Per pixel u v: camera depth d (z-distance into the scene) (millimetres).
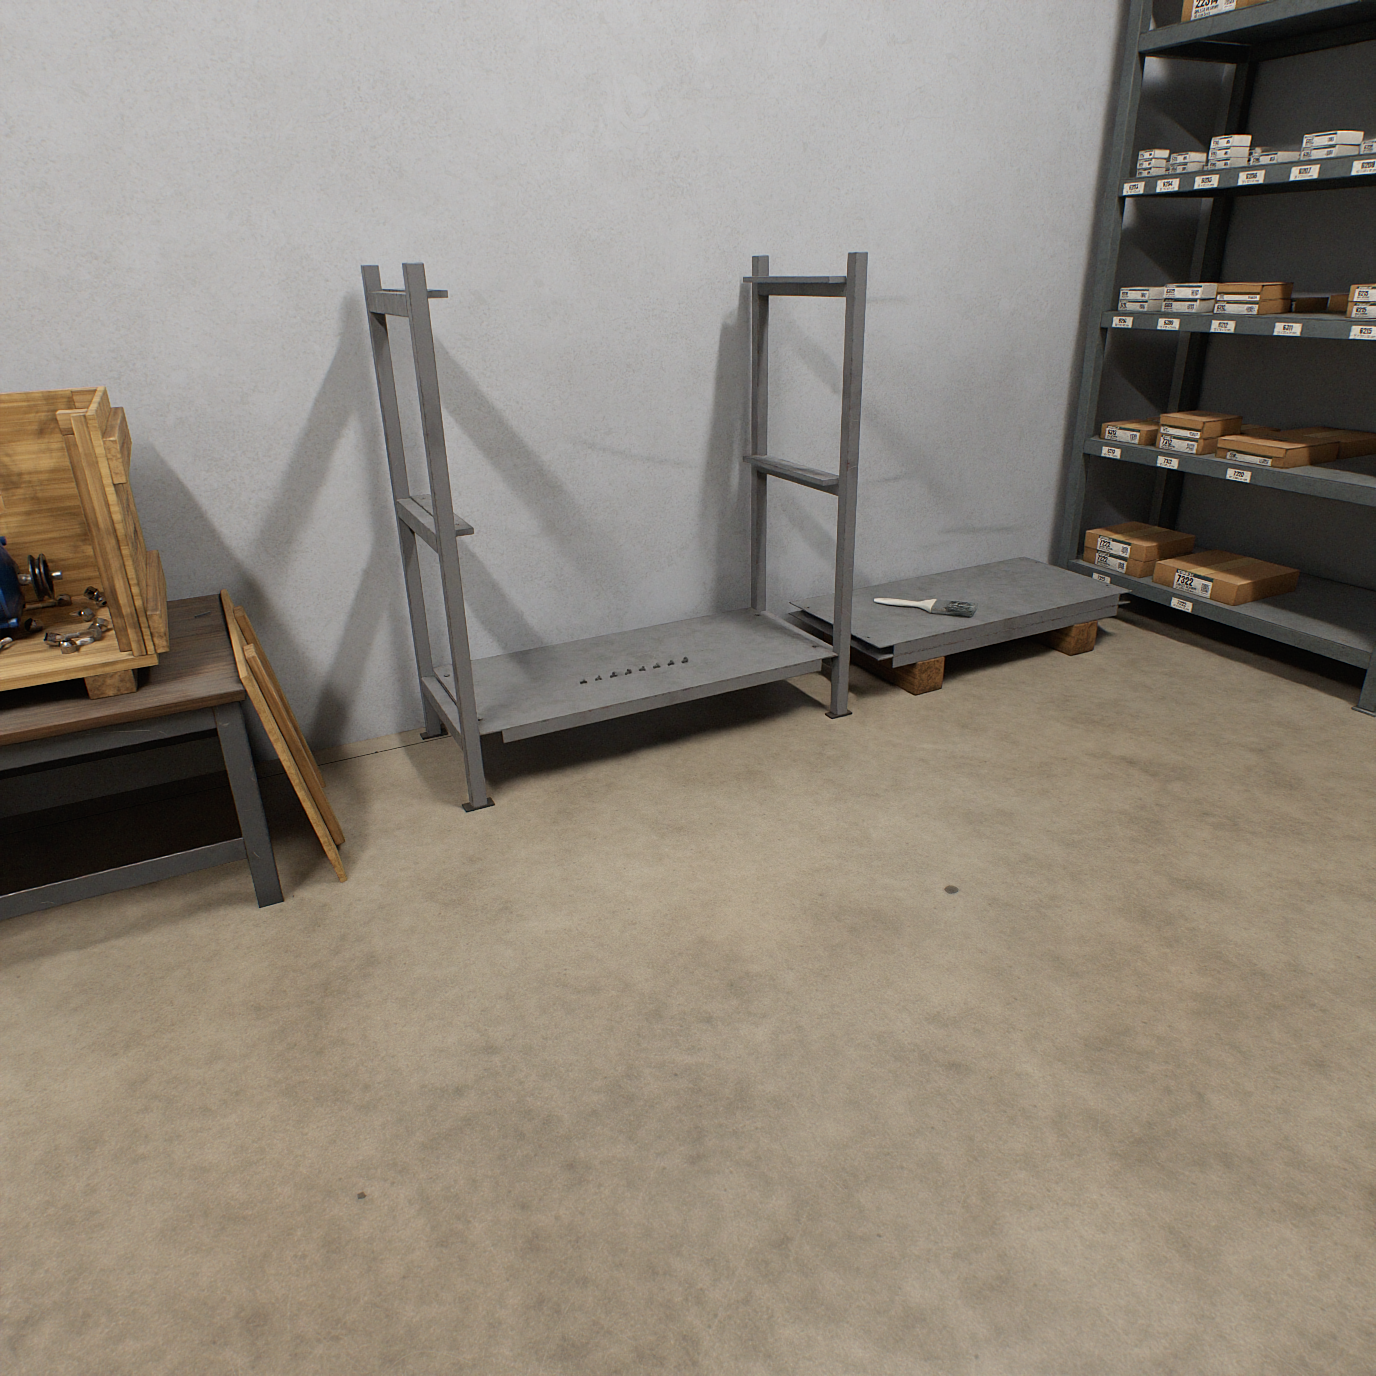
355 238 1899
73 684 1552
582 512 2306
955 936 1550
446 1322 1003
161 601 1586
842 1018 1389
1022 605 2548
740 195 2215
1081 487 2867
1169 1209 1100
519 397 2147
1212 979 1445
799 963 1500
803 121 2223
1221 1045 1325
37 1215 1130
